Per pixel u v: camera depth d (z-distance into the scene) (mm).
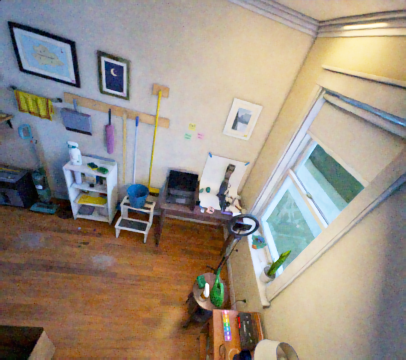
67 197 2542
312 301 1090
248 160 2308
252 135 2114
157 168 2333
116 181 2349
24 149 2122
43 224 2239
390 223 793
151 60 1655
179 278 2199
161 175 2398
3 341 1370
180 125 2018
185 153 2222
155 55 1635
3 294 1671
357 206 919
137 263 2195
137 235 2475
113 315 1765
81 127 1939
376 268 809
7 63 1639
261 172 2098
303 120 1512
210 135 2098
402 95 830
